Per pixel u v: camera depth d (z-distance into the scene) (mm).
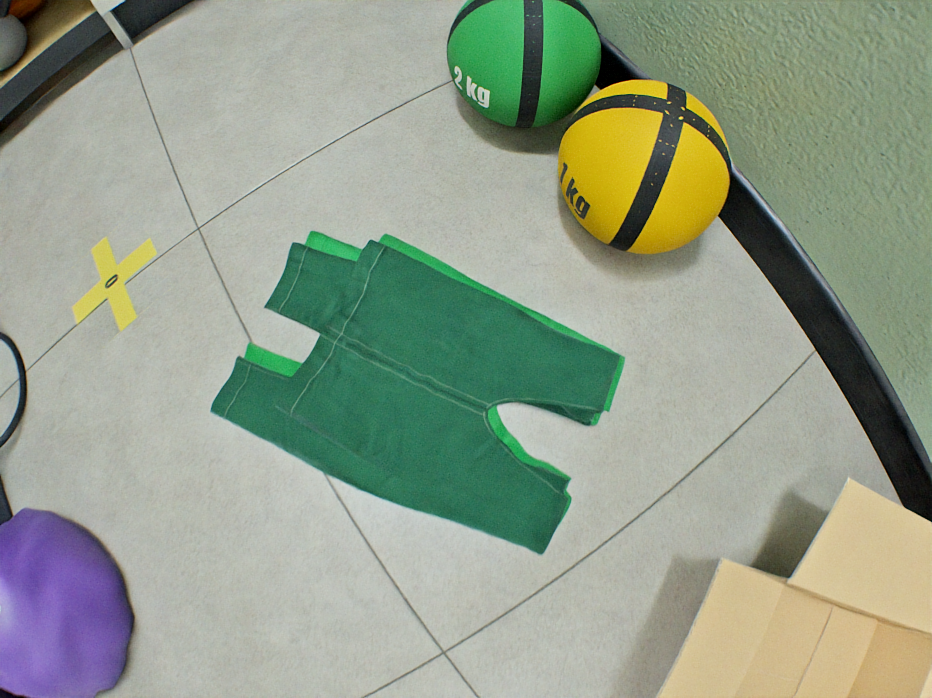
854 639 418
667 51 471
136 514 471
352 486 474
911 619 317
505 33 425
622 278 538
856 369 461
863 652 413
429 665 437
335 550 466
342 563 463
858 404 481
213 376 511
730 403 501
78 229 565
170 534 466
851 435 489
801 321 516
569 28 424
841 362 481
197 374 512
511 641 443
